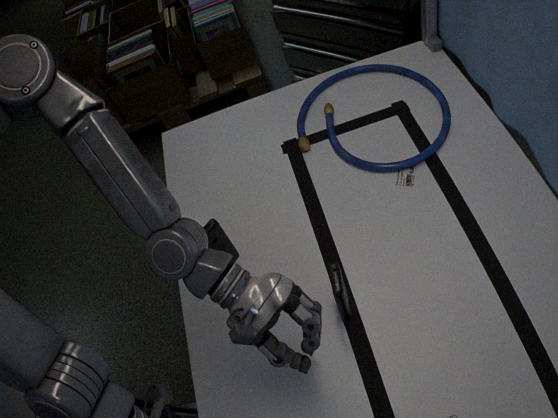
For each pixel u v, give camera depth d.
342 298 0.653
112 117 0.573
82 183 2.341
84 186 2.324
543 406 0.588
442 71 0.995
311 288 0.794
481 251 0.745
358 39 1.361
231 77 2.289
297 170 0.944
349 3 1.287
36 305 1.978
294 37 1.534
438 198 0.823
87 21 2.708
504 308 0.683
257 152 1.001
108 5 2.838
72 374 0.403
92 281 1.967
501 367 0.636
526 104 0.782
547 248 0.714
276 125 1.032
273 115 1.052
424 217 0.810
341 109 1.007
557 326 0.643
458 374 0.650
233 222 0.915
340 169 0.917
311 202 0.892
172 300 1.808
